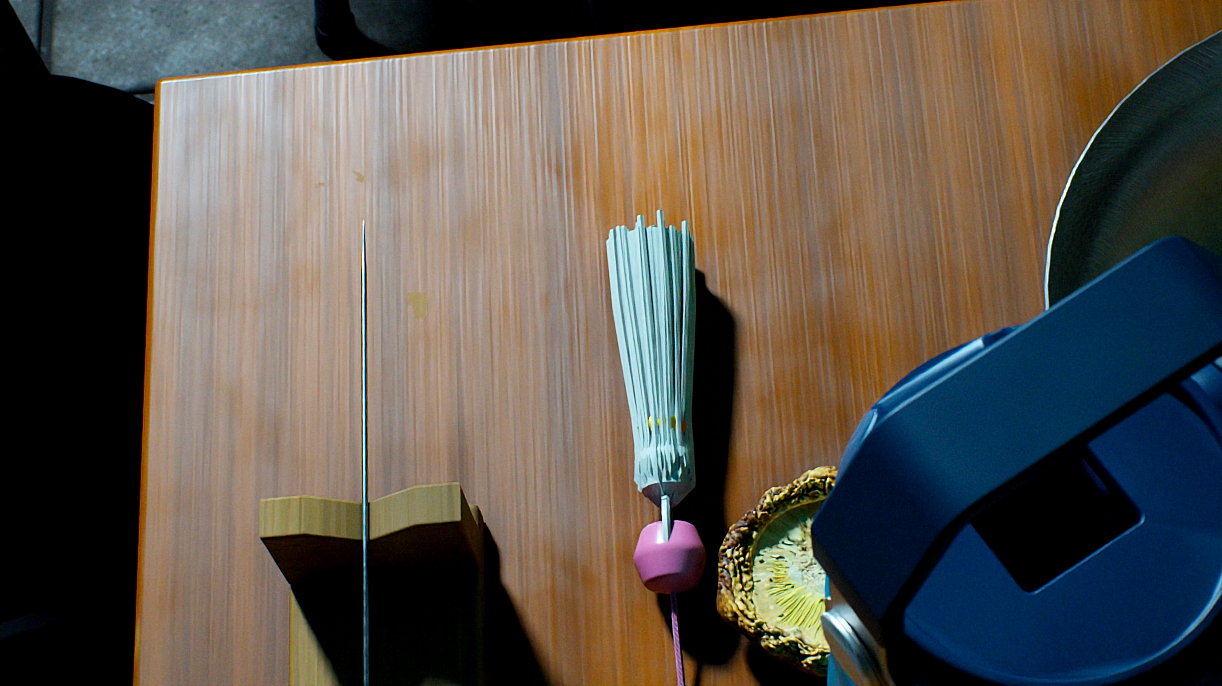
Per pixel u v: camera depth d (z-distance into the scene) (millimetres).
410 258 630
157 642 594
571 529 594
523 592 589
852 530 353
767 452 597
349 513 568
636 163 634
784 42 645
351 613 583
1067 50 635
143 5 1601
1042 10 640
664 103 641
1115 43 634
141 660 592
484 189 636
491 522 597
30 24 1604
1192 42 632
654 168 633
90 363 1294
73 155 1139
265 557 600
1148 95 579
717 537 590
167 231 641
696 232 624
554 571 590
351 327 623
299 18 1584
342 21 1543
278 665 588
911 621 379
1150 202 593
